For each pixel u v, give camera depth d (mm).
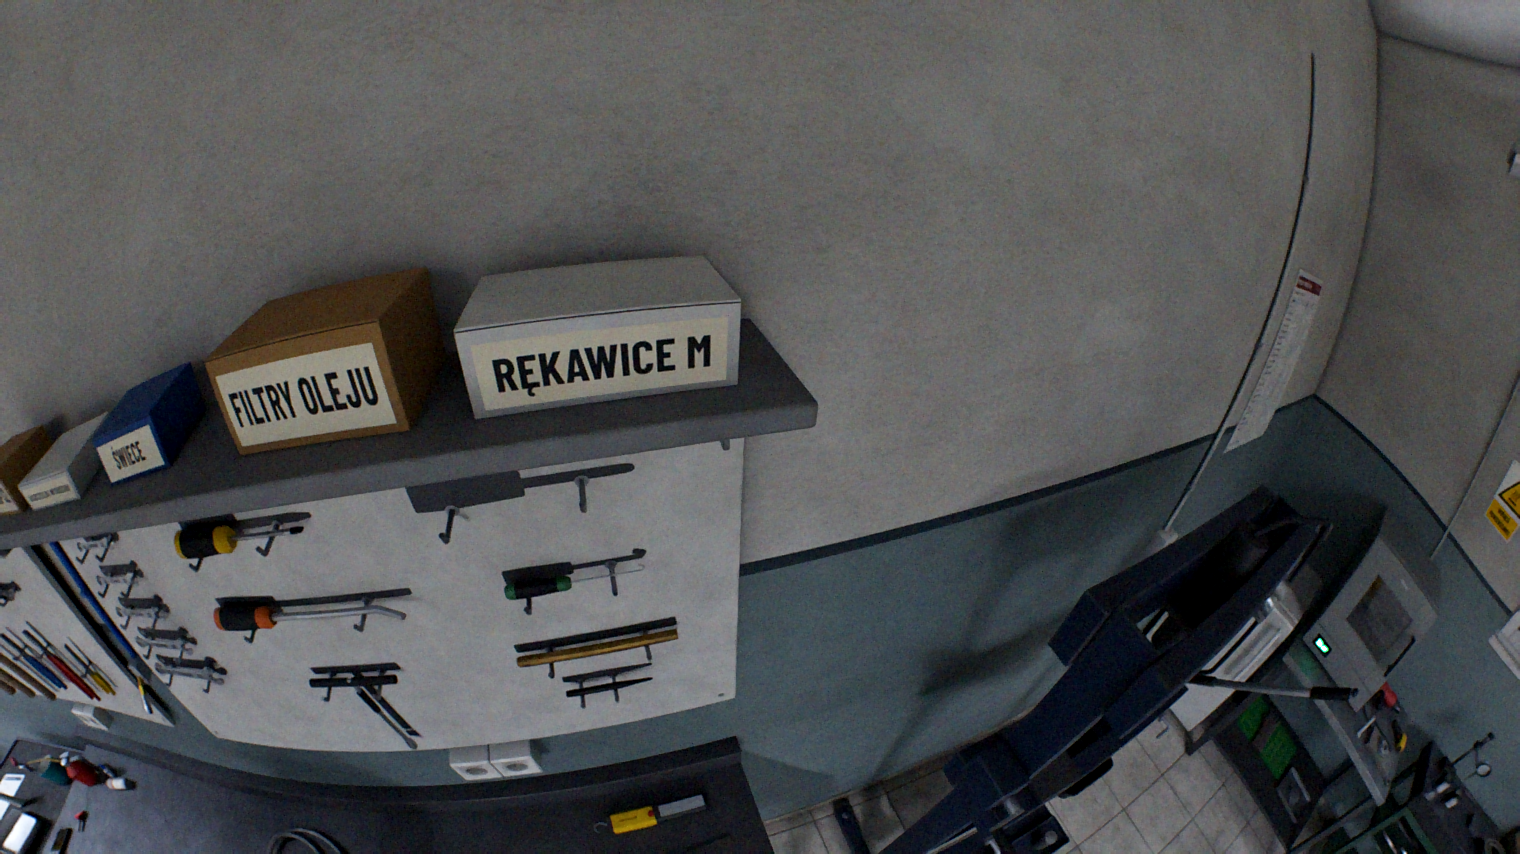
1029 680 1591
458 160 300
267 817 538
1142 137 484
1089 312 621
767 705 926
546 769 825
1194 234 616
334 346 224
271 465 226
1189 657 462
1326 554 1453
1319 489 1506
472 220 329
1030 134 442
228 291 255
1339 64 496
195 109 146
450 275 345
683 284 321
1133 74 427
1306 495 1580
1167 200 557
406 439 262
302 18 169
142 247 170
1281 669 1263
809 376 523
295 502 228
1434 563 772
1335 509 1413
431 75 255
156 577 282
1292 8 379
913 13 341
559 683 617
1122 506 1029
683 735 893
